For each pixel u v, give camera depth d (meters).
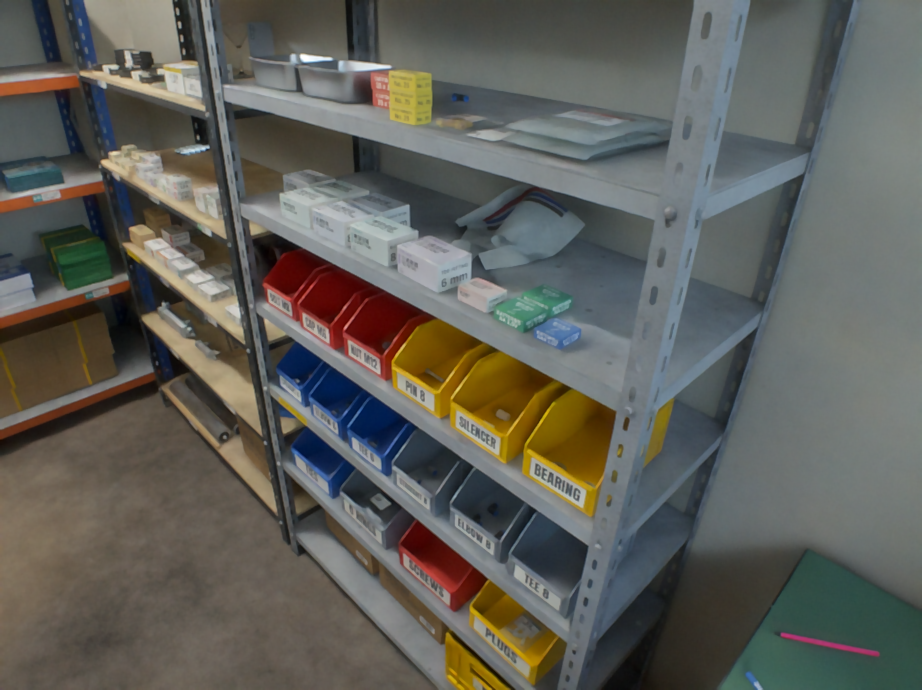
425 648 1.748
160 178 1.985
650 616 1.476
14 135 2.635
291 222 1.374
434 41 1.445
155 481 2.469
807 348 1.062
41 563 2.085
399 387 1.282
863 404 1.022
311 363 1.833
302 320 1.496
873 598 1.040
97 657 1.794
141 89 1.720
